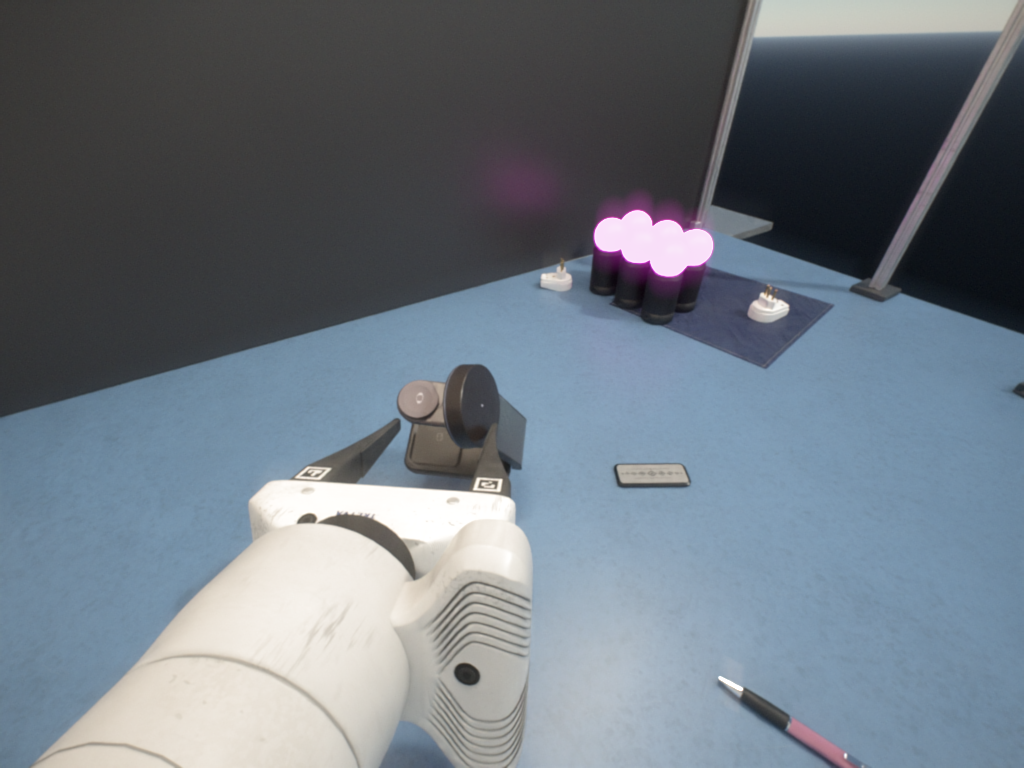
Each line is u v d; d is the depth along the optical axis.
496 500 0.212
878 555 0.425
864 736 0.316
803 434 0.554
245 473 0.524
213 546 0.449
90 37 0.481
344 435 0.572
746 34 0.906
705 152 1.042
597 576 0.414
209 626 0.112
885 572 0.411
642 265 0.761
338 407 0.616
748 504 0.474
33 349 0.595
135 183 0.561
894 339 0.719
